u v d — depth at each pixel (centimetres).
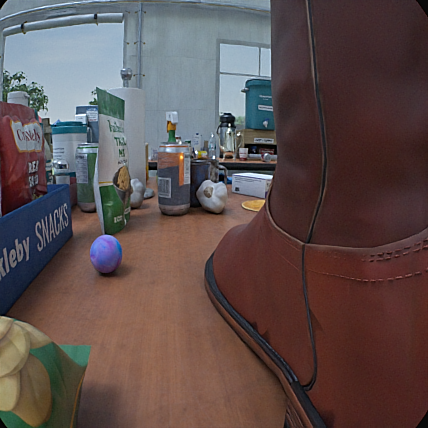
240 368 16.8
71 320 20.5
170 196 51.7
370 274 7.1
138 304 23.6
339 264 8.4
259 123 249.5
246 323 18.9
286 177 12.3
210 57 271.3
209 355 17.9
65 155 70.9
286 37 9.8
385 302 6.6
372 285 7.0
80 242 37.6
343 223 8.4
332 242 9.2
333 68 7.5
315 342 10.0
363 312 7.2
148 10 252.3
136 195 57.0
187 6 257.1
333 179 8.6
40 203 28.4
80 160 51.7
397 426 6.0
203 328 20.7
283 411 13.5
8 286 20.7
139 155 67.5
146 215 53.0
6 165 25.2
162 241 39.3
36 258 26.9
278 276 13.9
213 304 23.7
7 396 6.1
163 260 32.9
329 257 9.0
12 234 21.9
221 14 263.7
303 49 8.6
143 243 38.3
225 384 15.5
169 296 25.1
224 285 22.1
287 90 10.1
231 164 211.2
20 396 6.6
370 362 6.9
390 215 6.6
